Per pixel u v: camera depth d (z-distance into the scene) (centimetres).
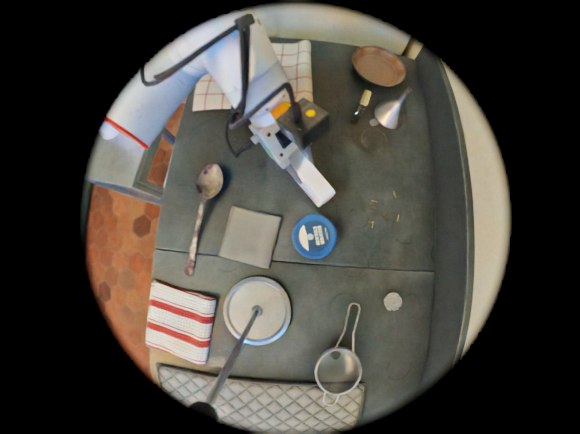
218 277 37.3
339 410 33.5
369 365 35.6
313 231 35.6
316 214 36.1
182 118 42.0
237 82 18.8
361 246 38.9
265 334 35.5
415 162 41.9
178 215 38.8
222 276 37.4
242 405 33.2
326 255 35.2
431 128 42.0
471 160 32.3
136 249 125.8
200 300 35.3
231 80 18.7
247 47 15.7
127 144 53.4
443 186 37.9
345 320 36.8
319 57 45.4
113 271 122.8
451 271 33.7
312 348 35.9
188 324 35.3
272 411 33.1
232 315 35.8
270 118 23.5
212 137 41.4
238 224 38.3
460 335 28.3
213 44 14.6
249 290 36.6
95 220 127.5
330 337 36.3
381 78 44.5
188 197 39.4
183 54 17.7
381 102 42.8
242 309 36.1
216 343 35.5
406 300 37.6
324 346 36.0
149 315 34.9
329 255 38.5
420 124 43.4
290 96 16.3
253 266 37.8
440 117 38.6
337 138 42.1
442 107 37.6
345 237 39.1
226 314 35.4
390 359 35.8
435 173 40.6
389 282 38.1
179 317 35.4
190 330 35.0
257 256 37.0
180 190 39.6
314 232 35.6
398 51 50.6
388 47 50.0
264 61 18.2
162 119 22.0
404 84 45.1
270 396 33.7
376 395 34.6
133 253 125.5
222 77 18.6
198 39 14.9
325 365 35.2
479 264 29.2
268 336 35.5
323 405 33.7
